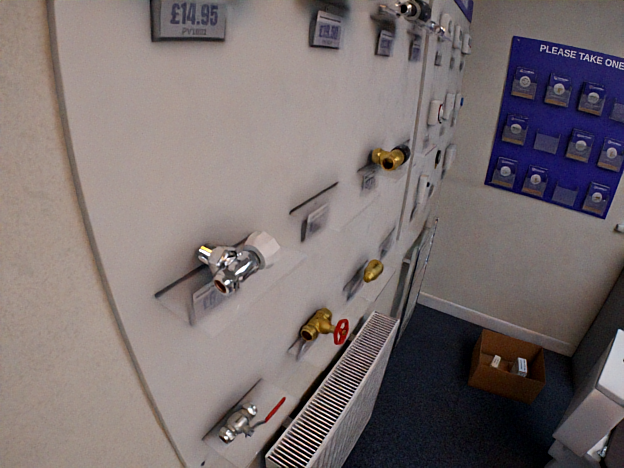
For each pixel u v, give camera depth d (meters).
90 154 0.212
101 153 0.220
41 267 0.213
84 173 0.212
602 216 1.465
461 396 1.627
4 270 0.187
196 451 0.432
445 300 2.230
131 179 0.249
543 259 1.749
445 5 0.950
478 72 1.595
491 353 1.863
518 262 1.846
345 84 0.512
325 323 0.627
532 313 1.894
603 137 1.339
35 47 0.167
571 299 1.716
